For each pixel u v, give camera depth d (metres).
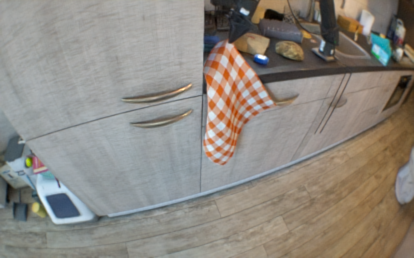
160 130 0.649
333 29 0.591
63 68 0.383
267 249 1.060
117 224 1.147
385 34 1.403
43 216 1.083
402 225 0.945
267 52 0.693
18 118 0.408
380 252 0.866
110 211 0.982
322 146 1.269
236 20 0.509
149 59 0.456
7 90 0.335
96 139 0.584
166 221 1.185
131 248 1.054
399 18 1.143
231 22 0.499
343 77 0.701
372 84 0.906
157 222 1.177
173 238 1.115
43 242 0.963
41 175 0.900
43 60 0.343
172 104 0.586
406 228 0.903
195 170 0.907
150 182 0.869
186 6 0.384
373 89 0.959
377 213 1.102
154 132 0.647
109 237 1.084
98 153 0.632
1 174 1.002
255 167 1.098
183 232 1.142
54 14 0.282
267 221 1.181
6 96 0.344
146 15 0.373
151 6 0.361
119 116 0.552
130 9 0.350
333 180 1.347
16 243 0.875
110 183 0.783
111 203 0.916
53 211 1.003
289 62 0.657
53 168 0.605
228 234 1.136
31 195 1.186
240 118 0.723
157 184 0.900
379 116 1.424
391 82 1.012
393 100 1.356
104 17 0.341
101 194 0.828
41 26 0.285
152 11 0.370
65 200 1.182
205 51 0.674
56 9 0.277
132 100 0.503
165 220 1.189
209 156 0.739
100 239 1.067
